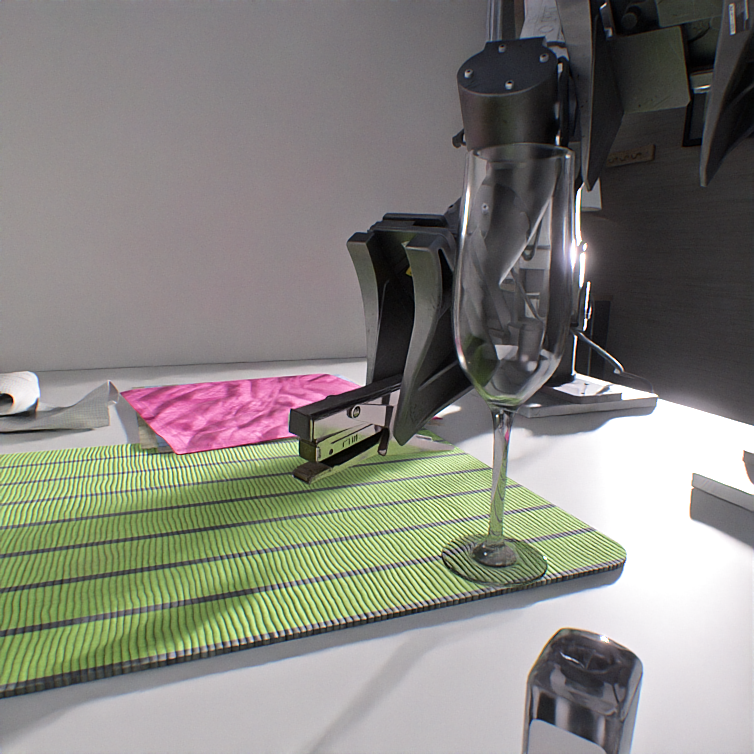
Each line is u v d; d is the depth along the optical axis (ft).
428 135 3.278
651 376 7.417
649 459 1.729
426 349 1.150
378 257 1.207
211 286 3.011
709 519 1.327
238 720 0.725
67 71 2.610
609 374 8.099
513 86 1.081
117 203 2.784
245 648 0.857
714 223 6.474
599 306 7.956
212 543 1.150
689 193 6.752
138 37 2.685
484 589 1.010
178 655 0.824
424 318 1.139
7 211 2.628
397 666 0.830
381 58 3.105
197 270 2.972
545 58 1.104
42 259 2.714
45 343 2.784
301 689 0.781
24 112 2.581
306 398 2.334
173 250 2.914
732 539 1.231
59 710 0.730
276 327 3.172
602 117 1.177
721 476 1.475
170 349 2.996
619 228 7.787
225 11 2.795
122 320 2.889
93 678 0.784
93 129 2.690
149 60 2.719
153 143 2.792
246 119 2.921
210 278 3.002
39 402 2.087
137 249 2.853
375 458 1.659
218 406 2.182
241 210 2.995
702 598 1.011
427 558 1.111
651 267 7.327
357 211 3.214
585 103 1.136
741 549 1.188
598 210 8.128
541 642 0.888
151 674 0.801
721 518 1.333
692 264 6.769
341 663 0.834
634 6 1.145
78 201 2.723
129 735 0.696
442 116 3.287
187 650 0.836
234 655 0.845
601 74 1.154
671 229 7.015
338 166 3.130
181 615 0.917
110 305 2.856
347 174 3.156
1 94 2.537
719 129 1.018
